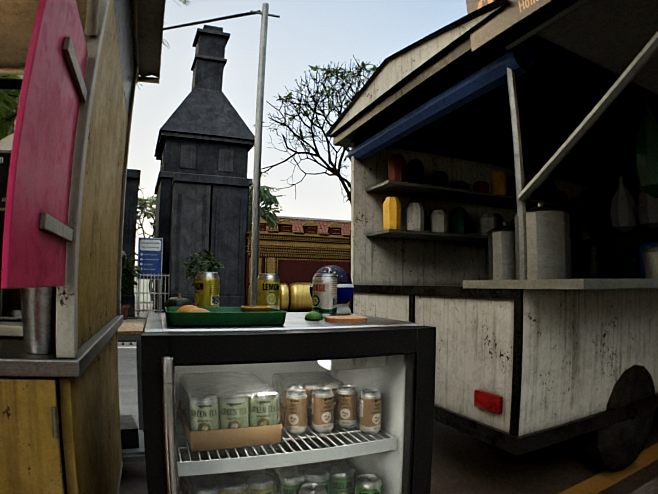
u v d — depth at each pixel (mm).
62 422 645
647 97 2021
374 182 3177
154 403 724
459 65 1928
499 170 3644
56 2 434
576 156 3218
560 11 1386
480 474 2042
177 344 746
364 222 3129
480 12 1640
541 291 1659
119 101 1228
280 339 815
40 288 664
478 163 3558
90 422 839
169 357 689
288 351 819
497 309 1751
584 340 1753
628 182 3666
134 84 1590
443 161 3421
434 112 2221
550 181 3579
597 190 4010
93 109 794
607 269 2632
